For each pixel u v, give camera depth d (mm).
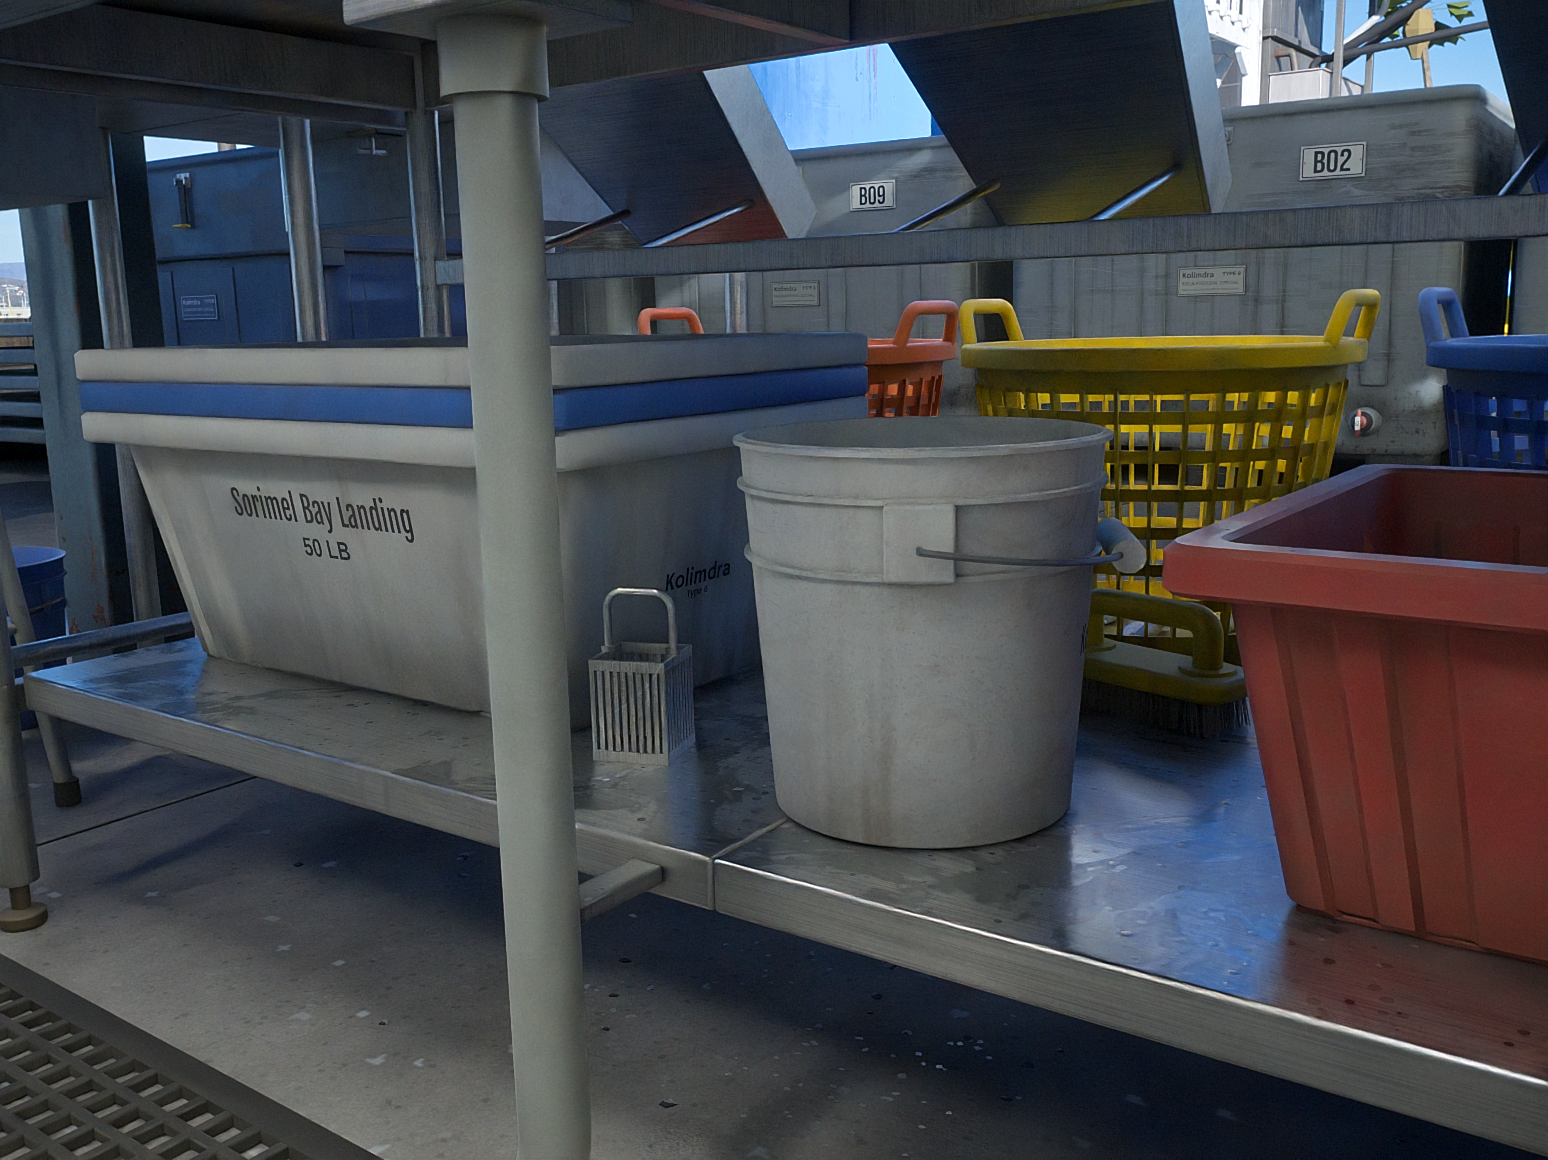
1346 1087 625
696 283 5128
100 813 1665
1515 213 995
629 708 1063
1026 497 784
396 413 1032
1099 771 967
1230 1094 1020
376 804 1017
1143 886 775
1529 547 917
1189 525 1852
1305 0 10611
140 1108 1019
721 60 1375
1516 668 627
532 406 722
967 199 1456
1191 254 4129
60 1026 1141
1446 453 4252
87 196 1566
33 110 1510
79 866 1503
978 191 1475
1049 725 842
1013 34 1332
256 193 4360
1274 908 743
